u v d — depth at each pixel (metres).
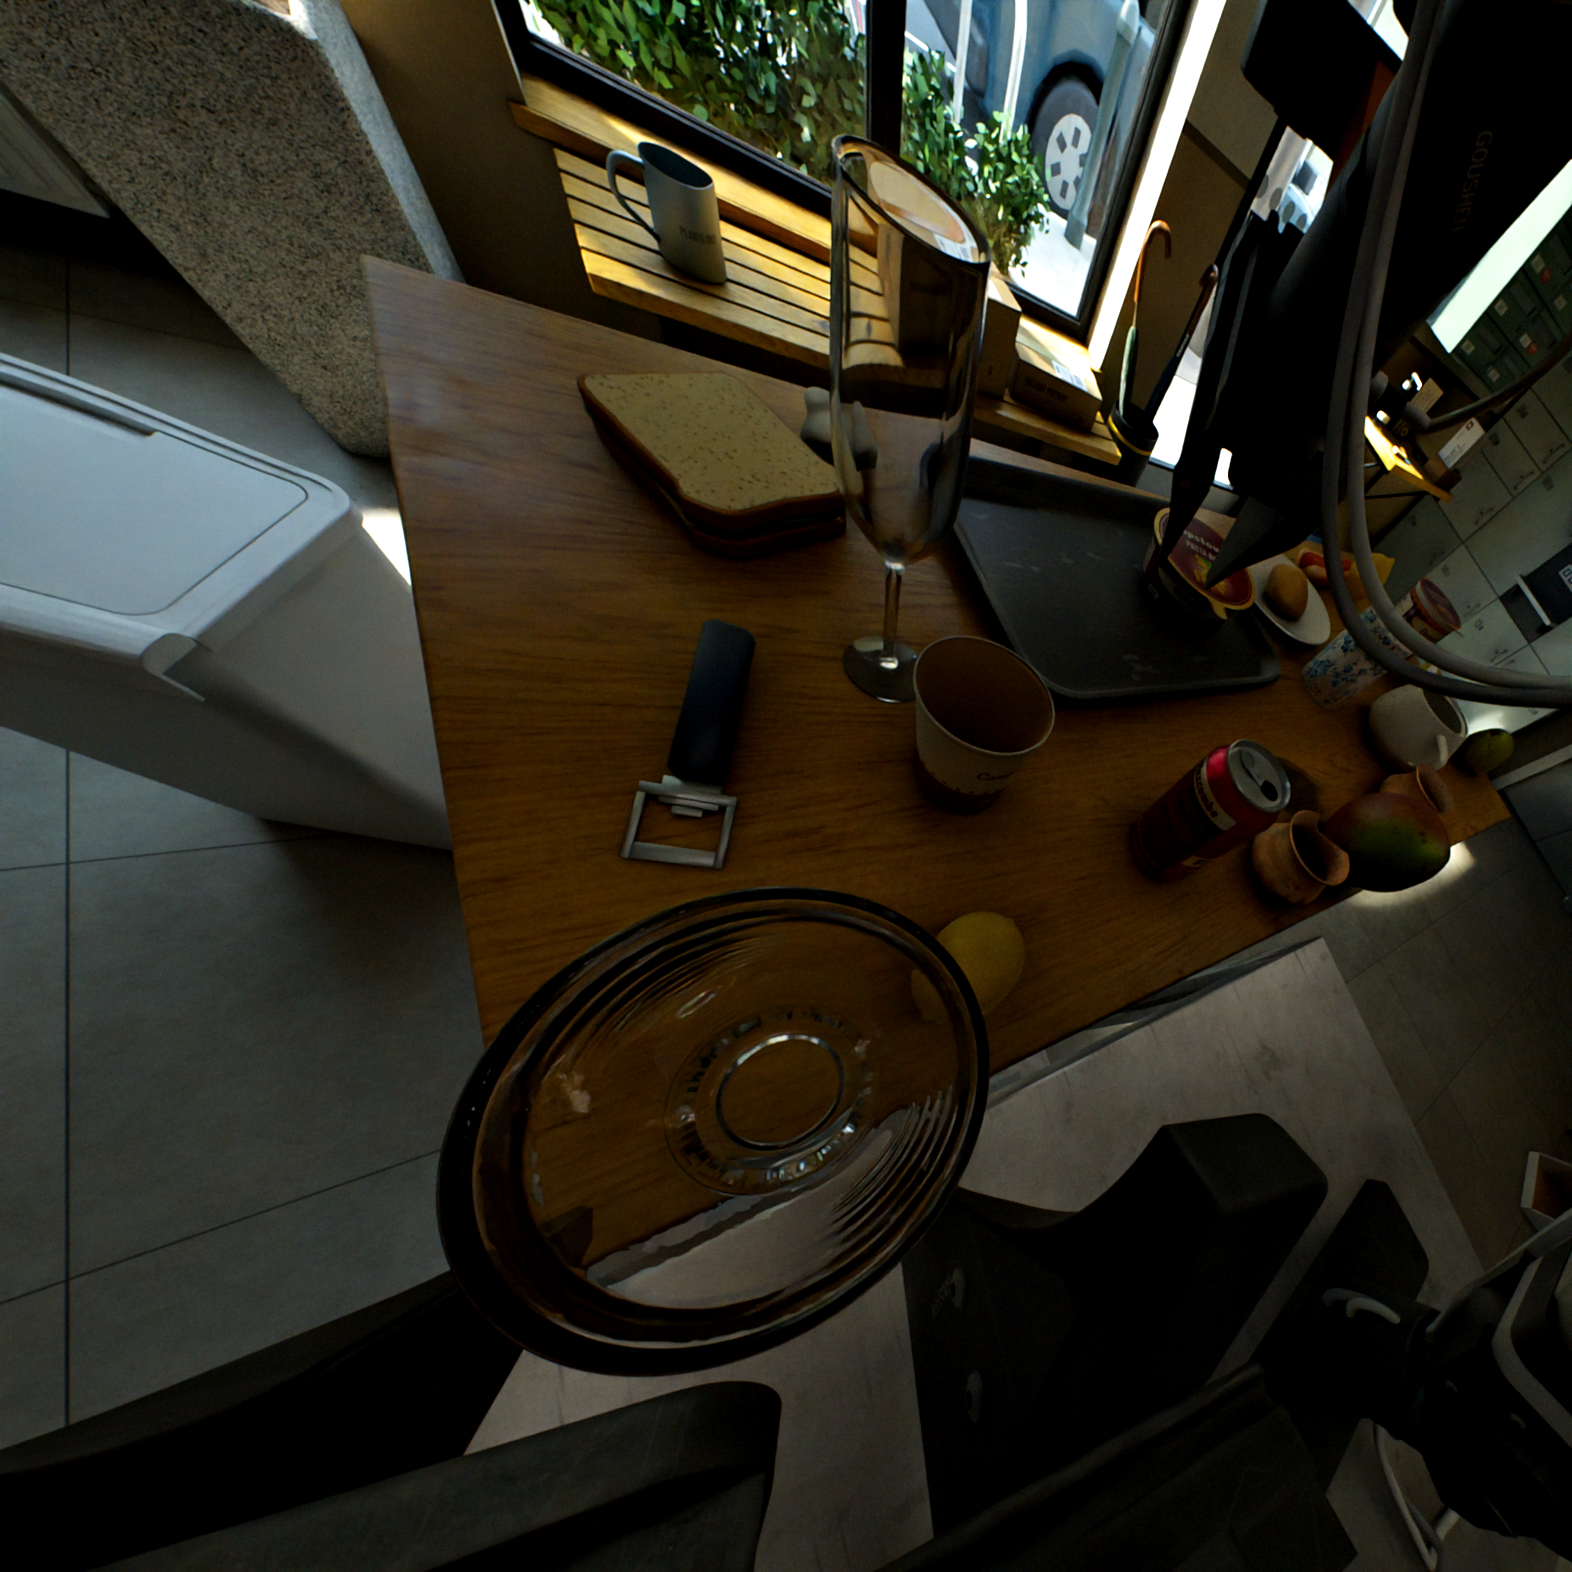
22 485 0.425
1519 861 3.183
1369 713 0.641
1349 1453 0.270
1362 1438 0.277
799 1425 0.177
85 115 0.638
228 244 0.751
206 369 0.938
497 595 0.242
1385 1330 0.247
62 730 0.544
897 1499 0.182
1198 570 0.481
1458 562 2.939
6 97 0.753
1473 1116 1.982
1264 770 0.301
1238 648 0.566
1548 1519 0.170
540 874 0.213
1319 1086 0.358
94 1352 0.572
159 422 0.480
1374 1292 0.270
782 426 0.326
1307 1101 0.347
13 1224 0.576
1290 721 0.569
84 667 0.418
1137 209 1.452
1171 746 0.449
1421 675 0.167
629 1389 0.162
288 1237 0.656
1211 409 0.222
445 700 0.219
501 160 0.980
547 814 0.221
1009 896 0.316
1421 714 0.583
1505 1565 0.291
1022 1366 0.065
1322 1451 0.254
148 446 0.471
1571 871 3.290
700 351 1.323
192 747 0.560
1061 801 0.365
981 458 0.433
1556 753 3.111
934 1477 0.082
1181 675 0.492
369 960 0.774
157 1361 0.587
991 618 0.398
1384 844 0.398
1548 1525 0.170
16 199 0.846
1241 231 0.203
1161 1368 0.052
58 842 0.681
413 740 0.663
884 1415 0.189
